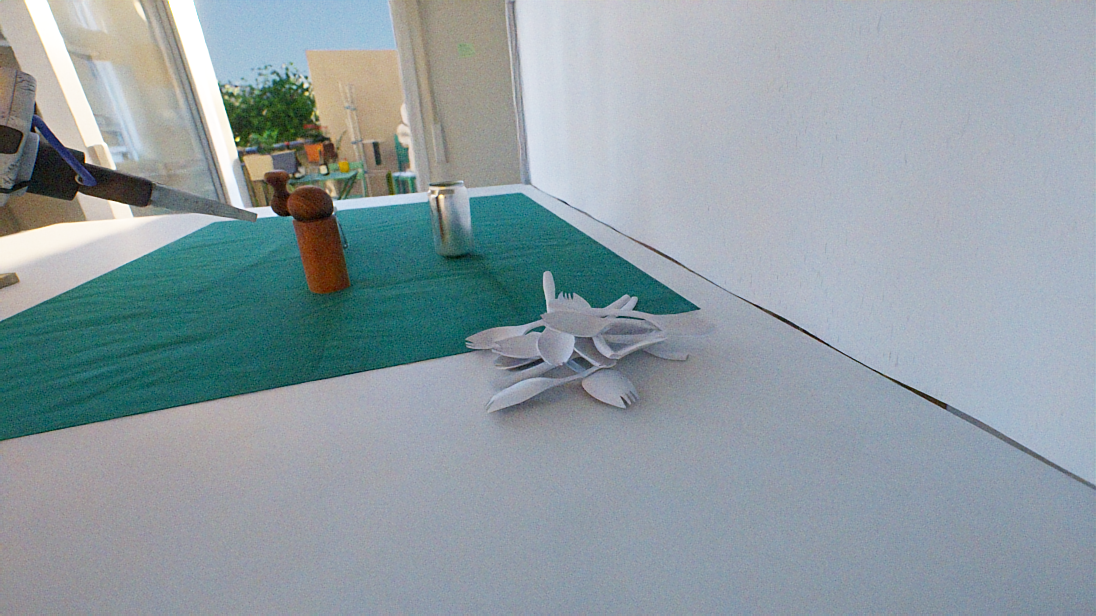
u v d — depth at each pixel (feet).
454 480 1.031
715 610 0.738
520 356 1.464
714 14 1.848
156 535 0.933
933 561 0.801
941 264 1.160
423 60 7.986
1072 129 0.901
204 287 2.392
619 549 0.849
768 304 1.812
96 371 1.588
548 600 0.765
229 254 3.016
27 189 1.547
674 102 2.259
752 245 1.836
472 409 1.283
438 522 0.925
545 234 3.124
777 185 1.668
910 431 1.115
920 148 1.159
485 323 1.809
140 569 0.864
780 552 0.828
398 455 1.117
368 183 20.874
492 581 0.801
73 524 0.974
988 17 0.995
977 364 1.126
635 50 2.527
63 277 2.698
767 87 1.634
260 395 1.399
